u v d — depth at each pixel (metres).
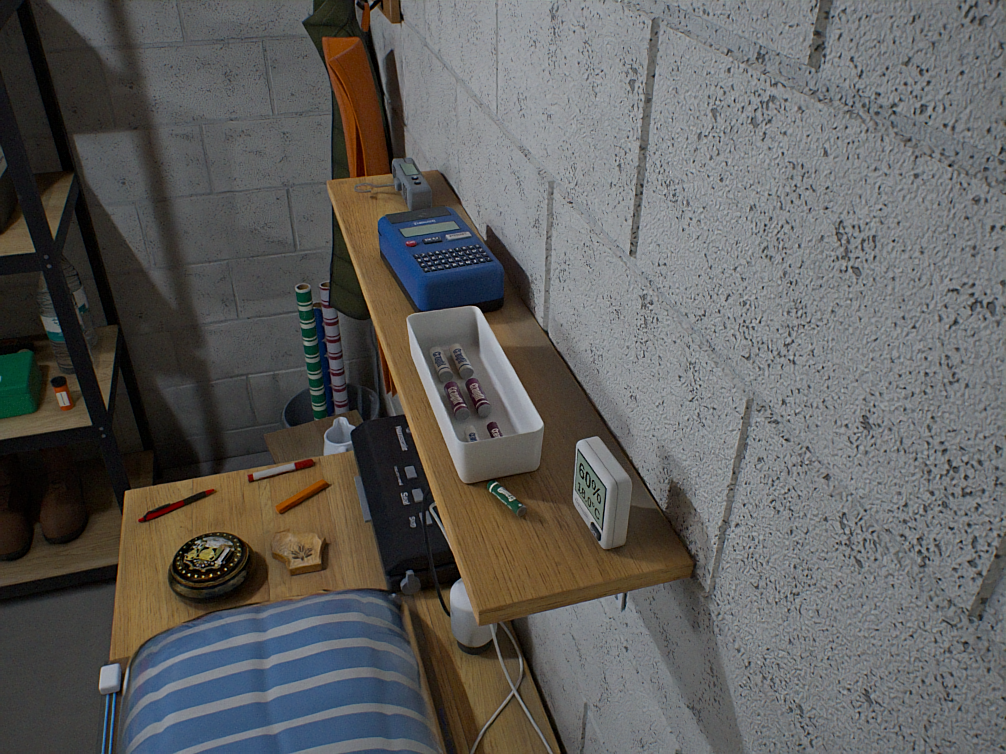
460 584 1.271
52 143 2.195
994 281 0.364
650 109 0.654
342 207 1.268
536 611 0.666
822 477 0.508
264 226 2.473
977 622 0.411
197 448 2.811
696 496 0.675
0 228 1.894
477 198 1.186
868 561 0.475
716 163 0.565
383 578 1.441
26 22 2.026
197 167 2.332
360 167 1.670
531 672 1.343
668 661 0.785
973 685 0.412
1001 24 0.341
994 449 0.378
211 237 2.445
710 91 0.558
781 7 0.473
